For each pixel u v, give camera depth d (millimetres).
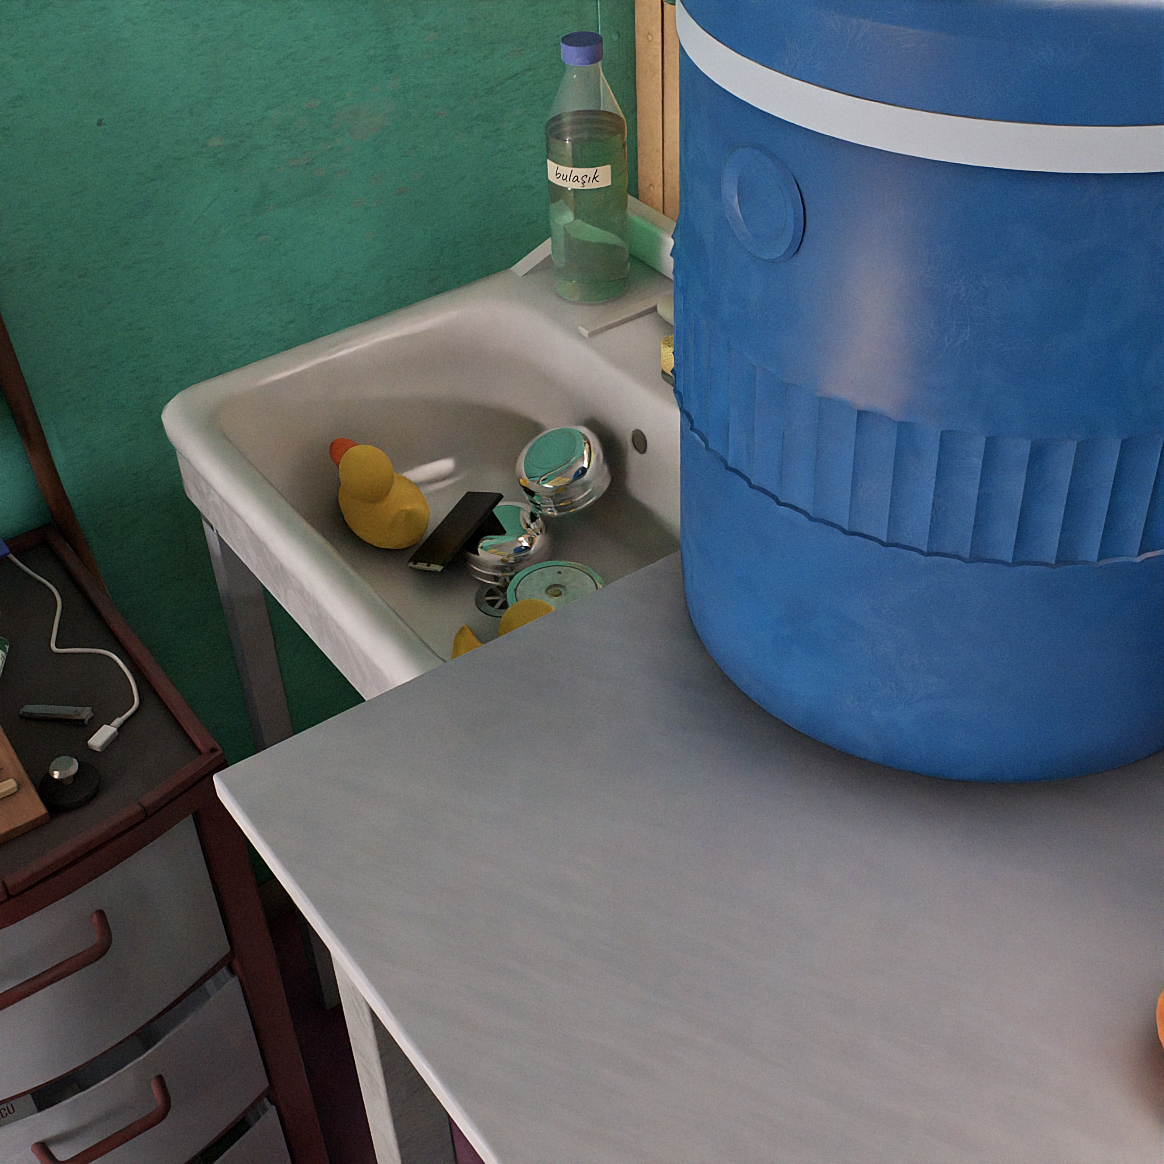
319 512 1341
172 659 1568
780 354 715
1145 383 660
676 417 1231
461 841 813
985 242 628
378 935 769
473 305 1376
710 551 842
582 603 952
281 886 1819
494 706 887
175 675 1580
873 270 657
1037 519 702
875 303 665
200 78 1282
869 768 839
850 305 673
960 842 798
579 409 1335
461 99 1432
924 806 817
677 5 716
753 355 727
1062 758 799
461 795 837
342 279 1457
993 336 652
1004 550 715
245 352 1437
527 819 822
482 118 1455
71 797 1148
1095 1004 722
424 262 1500
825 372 701
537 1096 698
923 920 762
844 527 741
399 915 778
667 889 783
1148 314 639
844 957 748
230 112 1311
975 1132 675
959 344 659
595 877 791
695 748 856
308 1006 1745
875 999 729
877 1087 694
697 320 768
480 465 1407
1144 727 798
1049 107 586
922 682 777
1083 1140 670
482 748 863
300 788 846
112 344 1356
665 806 825
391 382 1358
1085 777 828
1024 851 792
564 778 843
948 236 632
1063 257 624
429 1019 731
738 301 726
